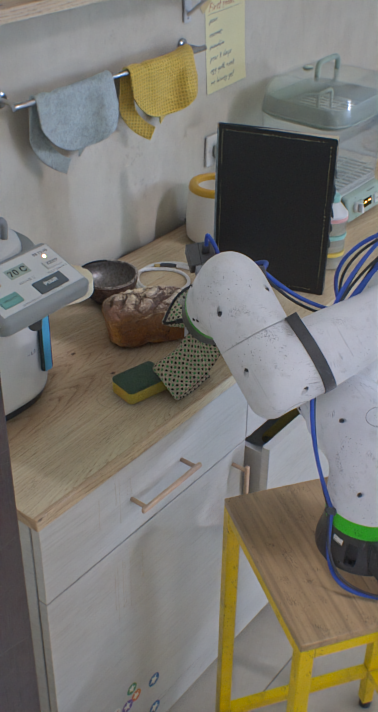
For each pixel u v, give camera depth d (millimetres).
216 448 1663
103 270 1855
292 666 1348
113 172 1892
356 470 1327
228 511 1547
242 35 2087
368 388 1407
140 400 1532
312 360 1184
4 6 1286
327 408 1401
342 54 2491
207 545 1775
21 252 1367
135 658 1694
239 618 2041
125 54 1798
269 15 2148
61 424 1478
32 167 1701
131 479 1462
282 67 2271
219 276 1196
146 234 2058
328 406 1401
